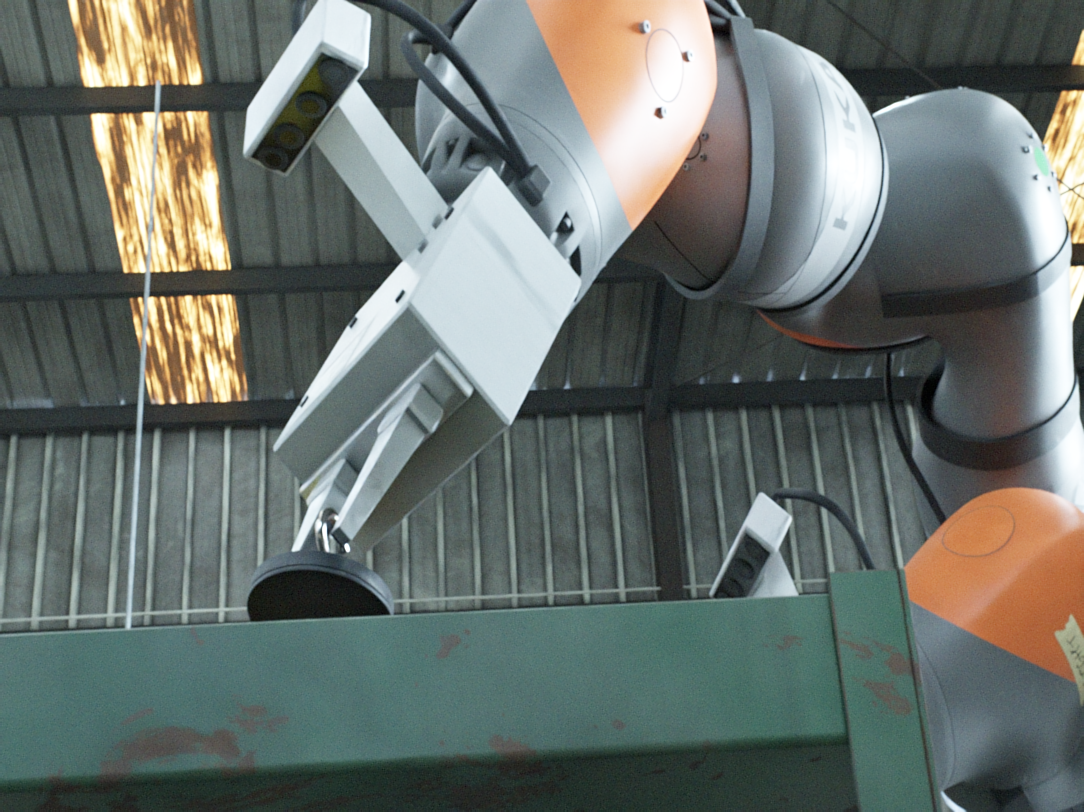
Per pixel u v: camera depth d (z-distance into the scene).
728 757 0.552
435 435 0.705
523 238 0.717
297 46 0.743
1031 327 1.107
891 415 1.192
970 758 0.992
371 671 0.549
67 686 0.540
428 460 0.717
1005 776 1.020
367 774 0.539
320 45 0.717
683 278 0.984
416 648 0.553
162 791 0.536
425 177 0.772
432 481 0.724
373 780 0.544
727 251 0.958
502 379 0.684
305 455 0.758
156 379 10.696
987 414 1.136
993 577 0.998
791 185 0.944
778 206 0.946
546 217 0.764
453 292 0.682
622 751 0.544
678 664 0.557
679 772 0.560
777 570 1.028
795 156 0.944
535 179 0.752
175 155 9.313
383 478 0.670
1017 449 1.137
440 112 0.862
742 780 0.571
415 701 0.546
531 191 0.753
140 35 8.685
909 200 1.097
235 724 0.538
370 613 0.682
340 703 0.544
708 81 0.864
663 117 0.821
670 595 10.357
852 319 1.140
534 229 0.722
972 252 1.091
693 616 0.565
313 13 0.733
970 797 1.041
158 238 9.779
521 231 0.717
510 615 0.560
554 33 0.802
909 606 0.567
